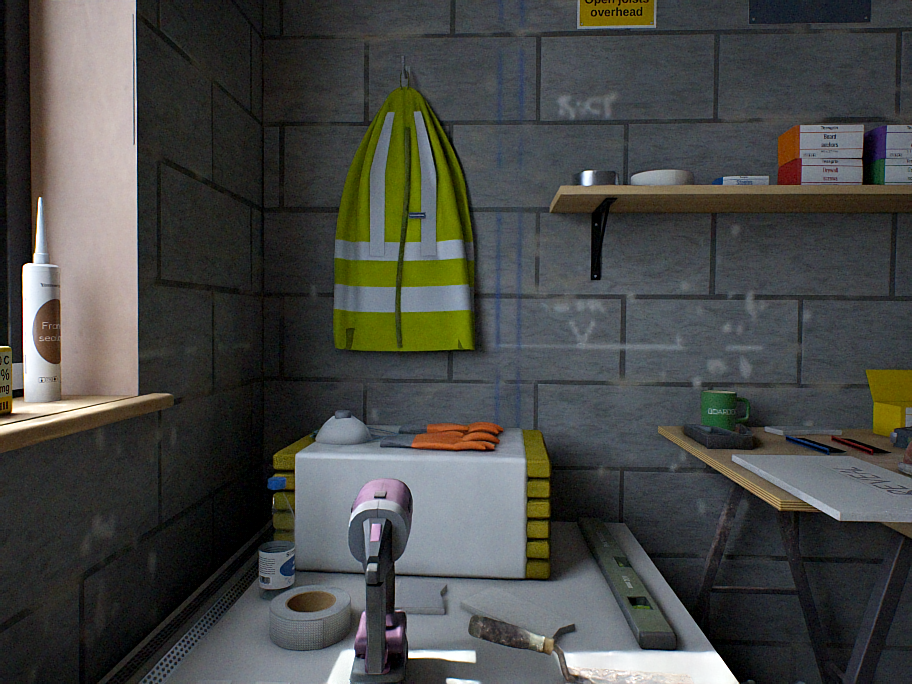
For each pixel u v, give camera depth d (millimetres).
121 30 1054
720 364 1614
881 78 1577
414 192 1579
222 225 1409
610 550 1331
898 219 1583
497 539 1223
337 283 1597
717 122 1599
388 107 1599
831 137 1419
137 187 1065
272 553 1126
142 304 1082
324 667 916
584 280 1625
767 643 1629
